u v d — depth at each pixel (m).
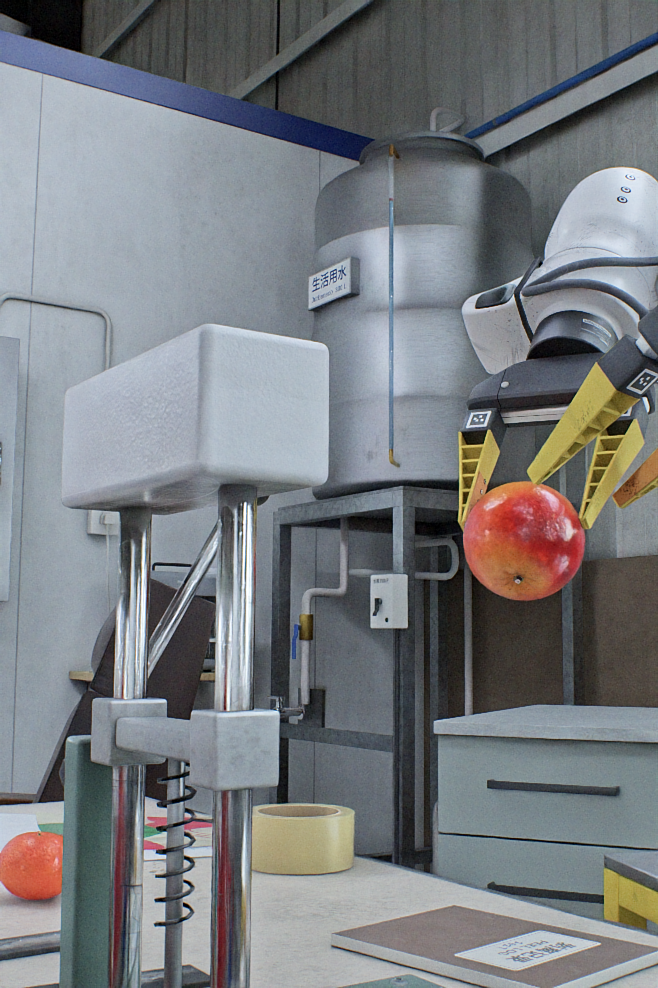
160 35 6.438
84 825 0.554
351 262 3.119
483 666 3.606
